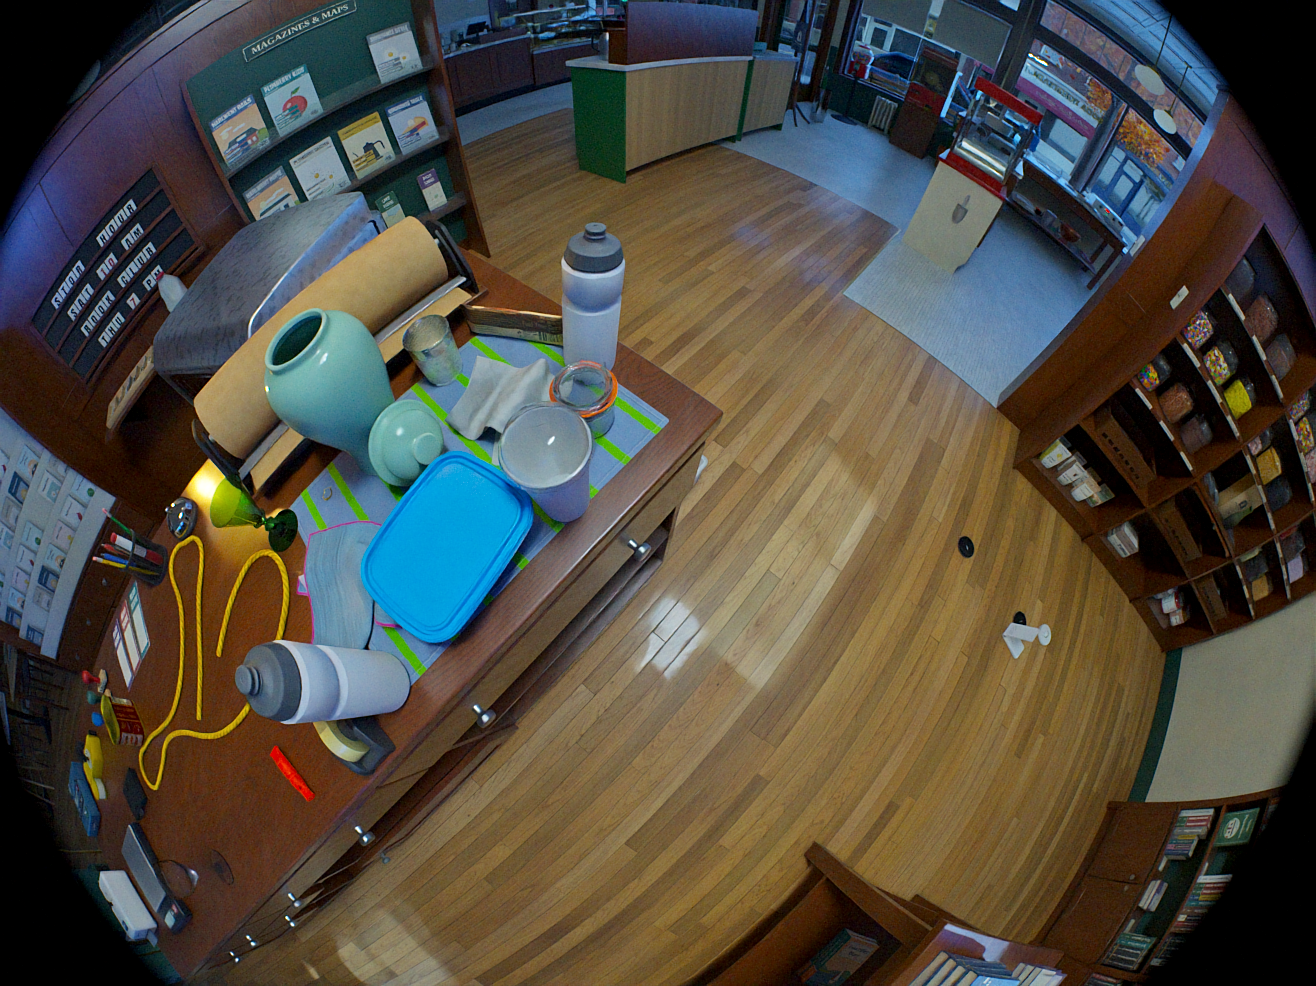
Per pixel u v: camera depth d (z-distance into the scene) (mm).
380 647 419
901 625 1338
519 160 2729
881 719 1195
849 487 1566
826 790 1094
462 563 400
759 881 953
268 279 656
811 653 1298
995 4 1279
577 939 831
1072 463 1391
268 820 285
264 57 471
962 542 1473
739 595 1378
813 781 1110
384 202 1472
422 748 428
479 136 3087
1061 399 1416
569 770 1115
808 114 3830
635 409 570
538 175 2577
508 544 409
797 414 1698
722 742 1172
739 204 2440
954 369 1901
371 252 482
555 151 2802
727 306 1957
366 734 340
